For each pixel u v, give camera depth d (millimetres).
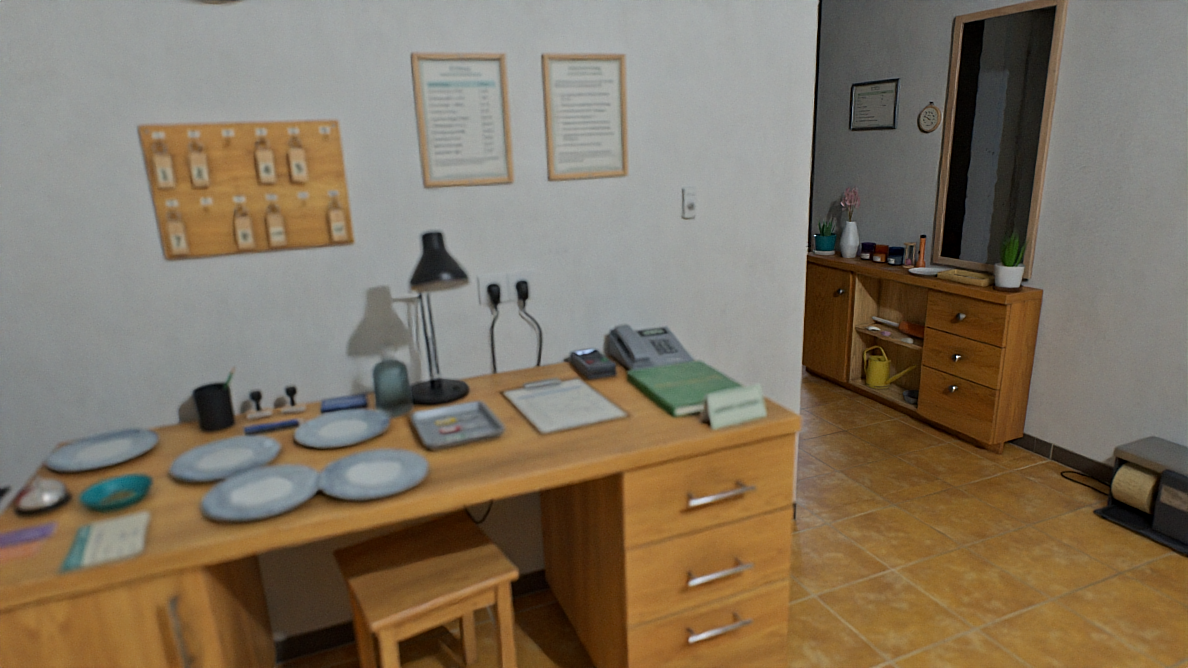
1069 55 2683
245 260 1702
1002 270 2858
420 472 1370
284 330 1774
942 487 2790
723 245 2201
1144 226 2523
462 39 1767
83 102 1510
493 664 1940
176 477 1398
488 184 1879
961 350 3070
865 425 3401
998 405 2959
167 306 1663
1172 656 1870
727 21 2024
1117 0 2504
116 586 1156
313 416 1724
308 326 1793
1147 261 2530
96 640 1165
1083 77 2647
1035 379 2997
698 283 2200
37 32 1453
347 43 1672
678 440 1505
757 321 2321
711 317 2249
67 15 1465
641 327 2161
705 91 2051
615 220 2042
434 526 1796
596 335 2109
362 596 1528
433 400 1760
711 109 2072
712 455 1558
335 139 1698
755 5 2045
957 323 3070
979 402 3021
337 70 1678
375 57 1702
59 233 1549
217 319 1710
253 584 1727
